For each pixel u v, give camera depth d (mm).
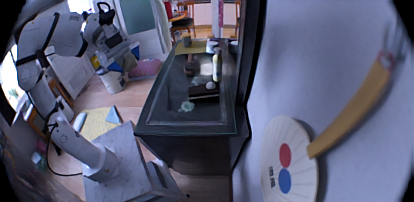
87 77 2021
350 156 70
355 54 60
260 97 355
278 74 239
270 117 288
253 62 399
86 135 1189
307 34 129
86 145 276
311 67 136
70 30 142
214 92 511
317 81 128
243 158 559
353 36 56
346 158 75
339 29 71
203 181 948
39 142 769
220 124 463
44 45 91
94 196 292
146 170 401
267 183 224
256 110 394
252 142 432
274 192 187
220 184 927
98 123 1316
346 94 81
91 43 236
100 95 1699
